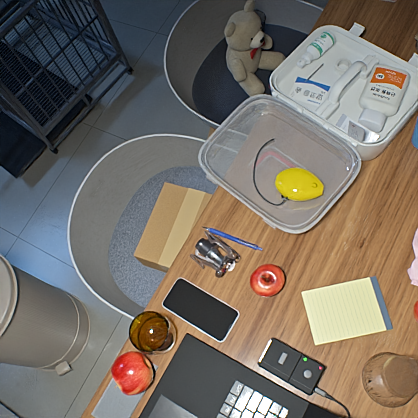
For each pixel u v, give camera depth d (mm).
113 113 2100
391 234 922
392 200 949
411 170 968
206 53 1502
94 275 1204
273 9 1480
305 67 1069
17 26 2455
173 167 1357
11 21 1510
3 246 1923
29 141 2033
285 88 1055
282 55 1384
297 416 803
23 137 2048
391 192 956
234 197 1013
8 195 2022
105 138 2052
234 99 1408
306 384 796
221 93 1426
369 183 972
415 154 980
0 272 1238
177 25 1380
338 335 854
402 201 944
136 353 857
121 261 1261
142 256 1159
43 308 1394
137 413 869
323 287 893
